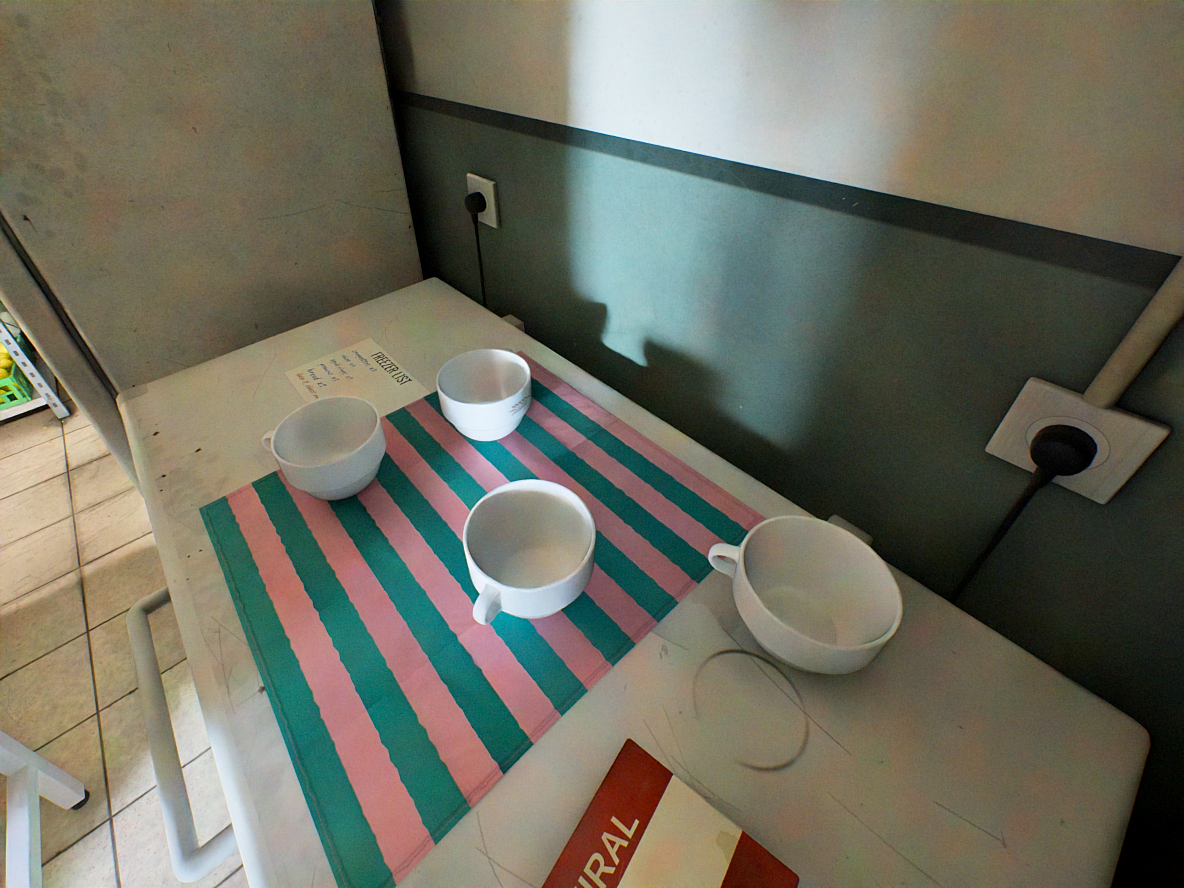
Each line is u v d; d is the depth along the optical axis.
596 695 0.448
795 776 0.397
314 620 0.512
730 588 0.519
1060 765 0.394
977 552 0.542
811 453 0.651
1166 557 0.426
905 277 0.491
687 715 0.432
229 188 0.886
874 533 0.627
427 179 1.131
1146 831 0.523
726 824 0.323
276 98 0.873
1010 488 0.494
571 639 0.485
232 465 0.687
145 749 1.184
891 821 0.373
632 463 0.655
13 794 0.948
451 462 0.671
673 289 0.717
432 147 1.061
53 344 0.827
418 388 0.797
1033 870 0.350
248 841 0.383
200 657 0.490
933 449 0.534
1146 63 0.335
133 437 0.742
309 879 0.364
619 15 0.614
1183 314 0.358
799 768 0.401
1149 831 0.521
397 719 0.439
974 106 0.407
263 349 0.906
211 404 0.791
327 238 1.026
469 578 0.540
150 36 0.745
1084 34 0.350
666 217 0.678
